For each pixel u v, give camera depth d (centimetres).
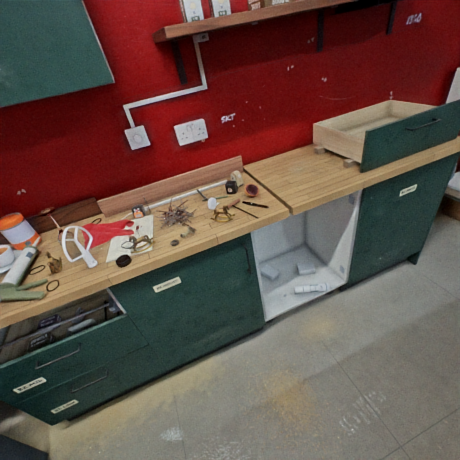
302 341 155.5
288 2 95.8
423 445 111.4
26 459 115.9
